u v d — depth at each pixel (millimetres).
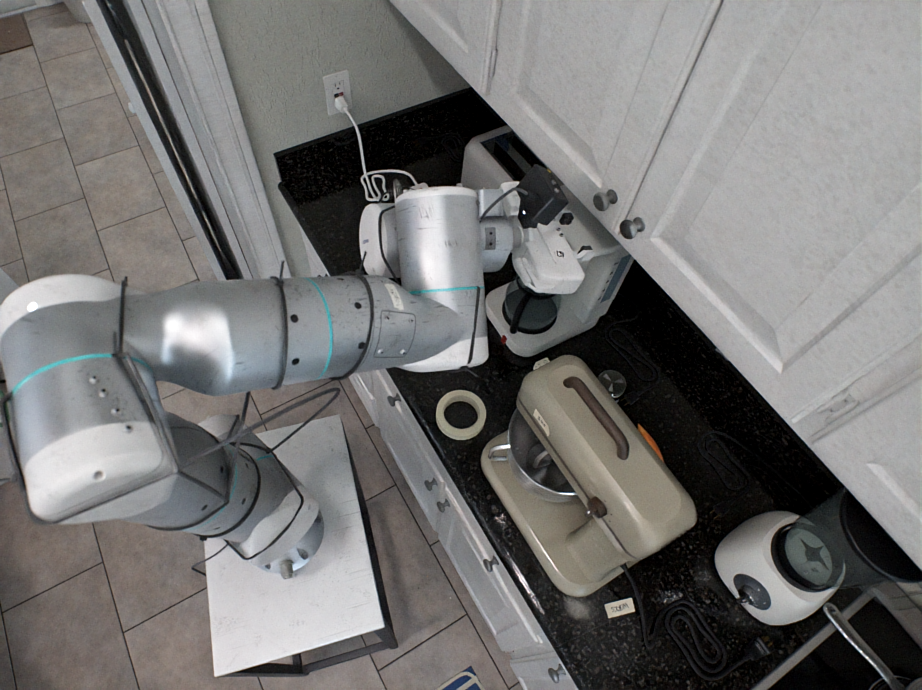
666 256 806
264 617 1045
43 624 1801
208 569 1084
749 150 619
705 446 1229
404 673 1775
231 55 1248
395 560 1949
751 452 1221
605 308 1317
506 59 940
